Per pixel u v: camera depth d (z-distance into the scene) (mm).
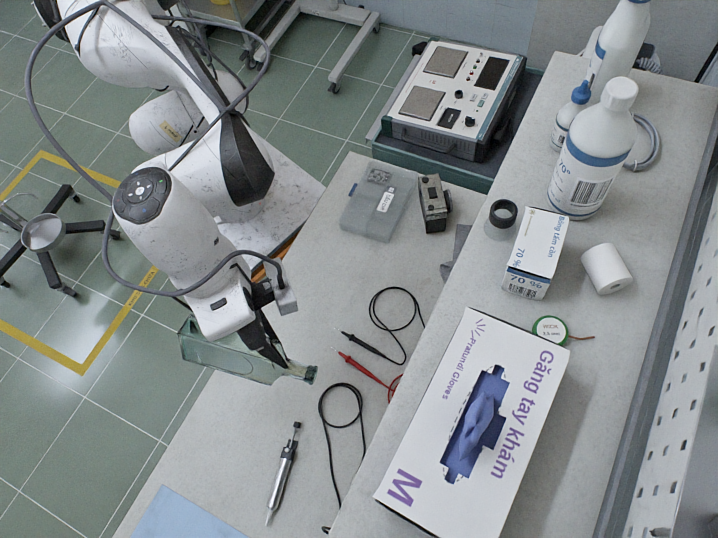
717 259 548
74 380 2139
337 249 1221
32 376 2170
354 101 2642
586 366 601
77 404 2090
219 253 604
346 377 1081
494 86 1358
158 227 532
